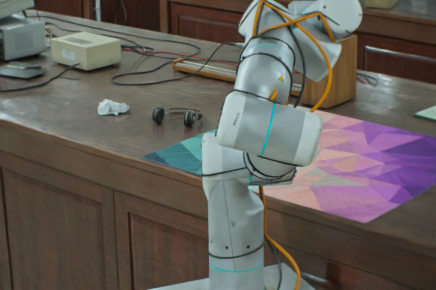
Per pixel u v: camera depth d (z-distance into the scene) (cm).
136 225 312.2
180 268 303.9
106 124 332.7
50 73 395.1
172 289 249.1
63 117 340.7
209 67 388.5
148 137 319.6
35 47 419.8
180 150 307.3
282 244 274.4
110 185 312.6
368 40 509.8
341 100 349.4
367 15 504.1
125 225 315.8
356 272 260.0
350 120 332.6
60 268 344.4
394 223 253.1
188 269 301.7
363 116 336.8
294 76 385.0
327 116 337.0
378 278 255.8
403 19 489.9
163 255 307.5
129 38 449.0
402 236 245.6
